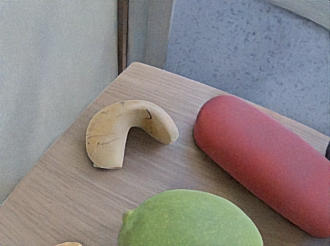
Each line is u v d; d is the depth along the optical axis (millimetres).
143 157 149
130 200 124
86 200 120
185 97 203
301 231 111
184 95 205
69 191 122
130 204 122
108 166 121
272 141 121
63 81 215
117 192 127
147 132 163
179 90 210
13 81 147
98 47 255
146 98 196
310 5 187
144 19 300
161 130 147
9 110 153
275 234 111
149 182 135
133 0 249
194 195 77
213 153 136
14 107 158
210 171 145
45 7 146
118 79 213
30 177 124
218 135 130
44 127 210
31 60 158
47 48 171
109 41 274
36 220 104
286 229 113
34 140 200
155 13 297
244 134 125
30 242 94
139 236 63
